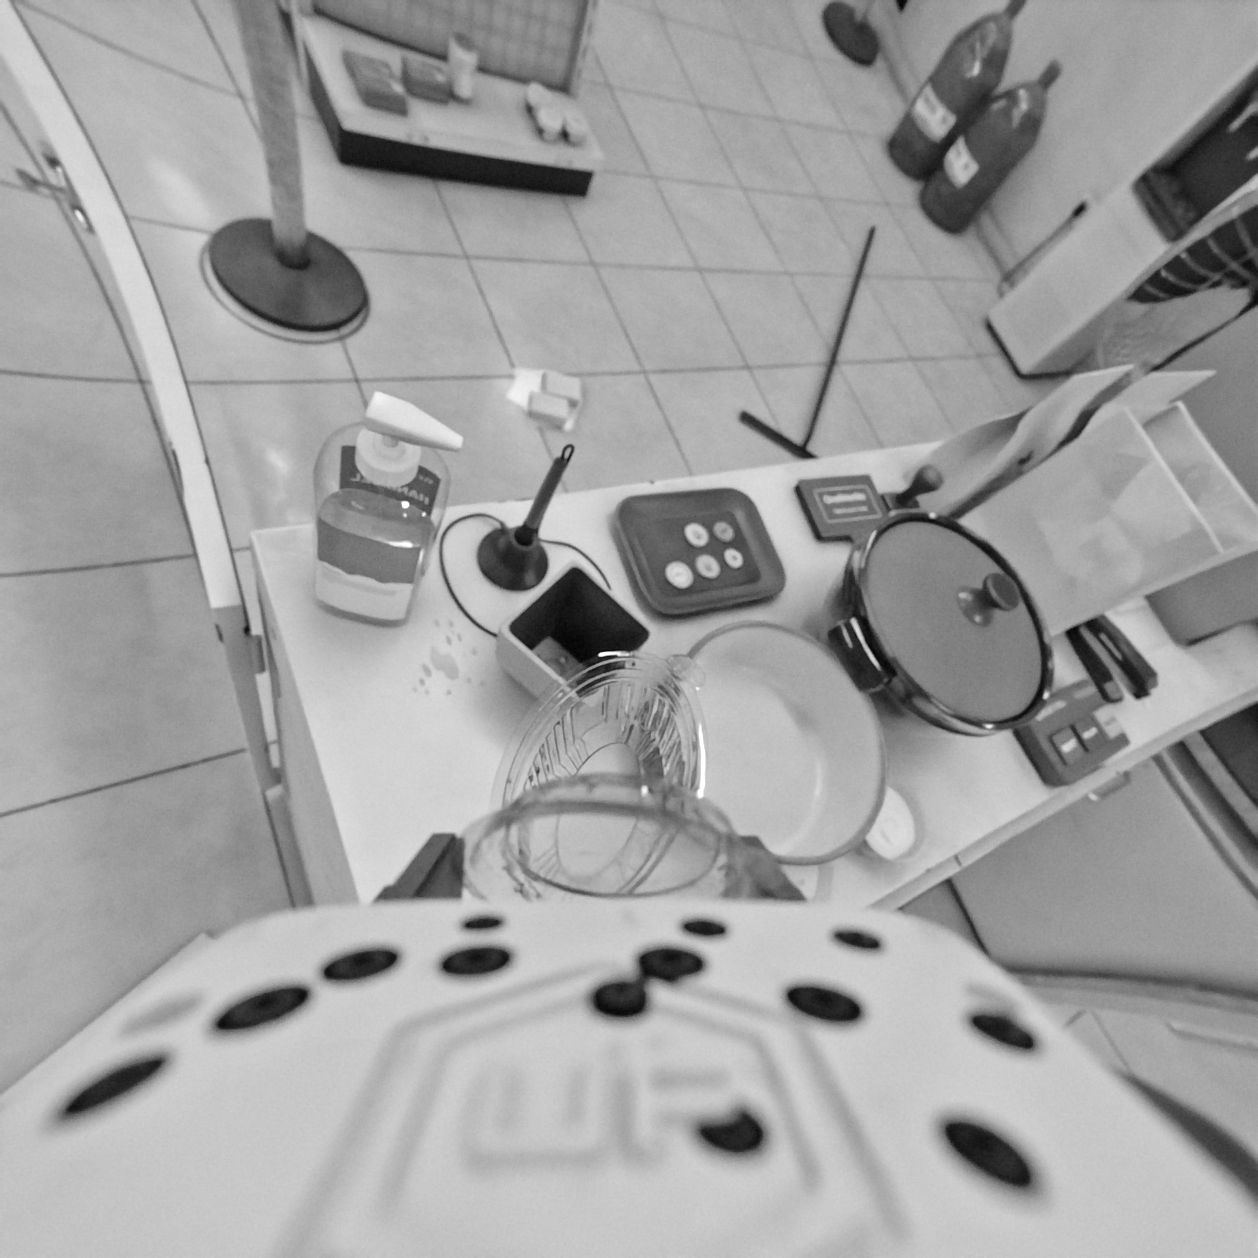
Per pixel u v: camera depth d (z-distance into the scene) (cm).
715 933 8.5
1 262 149.3
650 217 241.2
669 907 9.3
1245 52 271.0
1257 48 269.4
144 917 115.5
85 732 121.9
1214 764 123.3
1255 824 121.5
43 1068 6.8
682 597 66.3
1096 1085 6.5
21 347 143.7
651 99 268.3
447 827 50.2
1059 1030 7.3
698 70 289.1
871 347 264.6
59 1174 5.5
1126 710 86.9
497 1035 6.5
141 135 172.9
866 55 347.5
